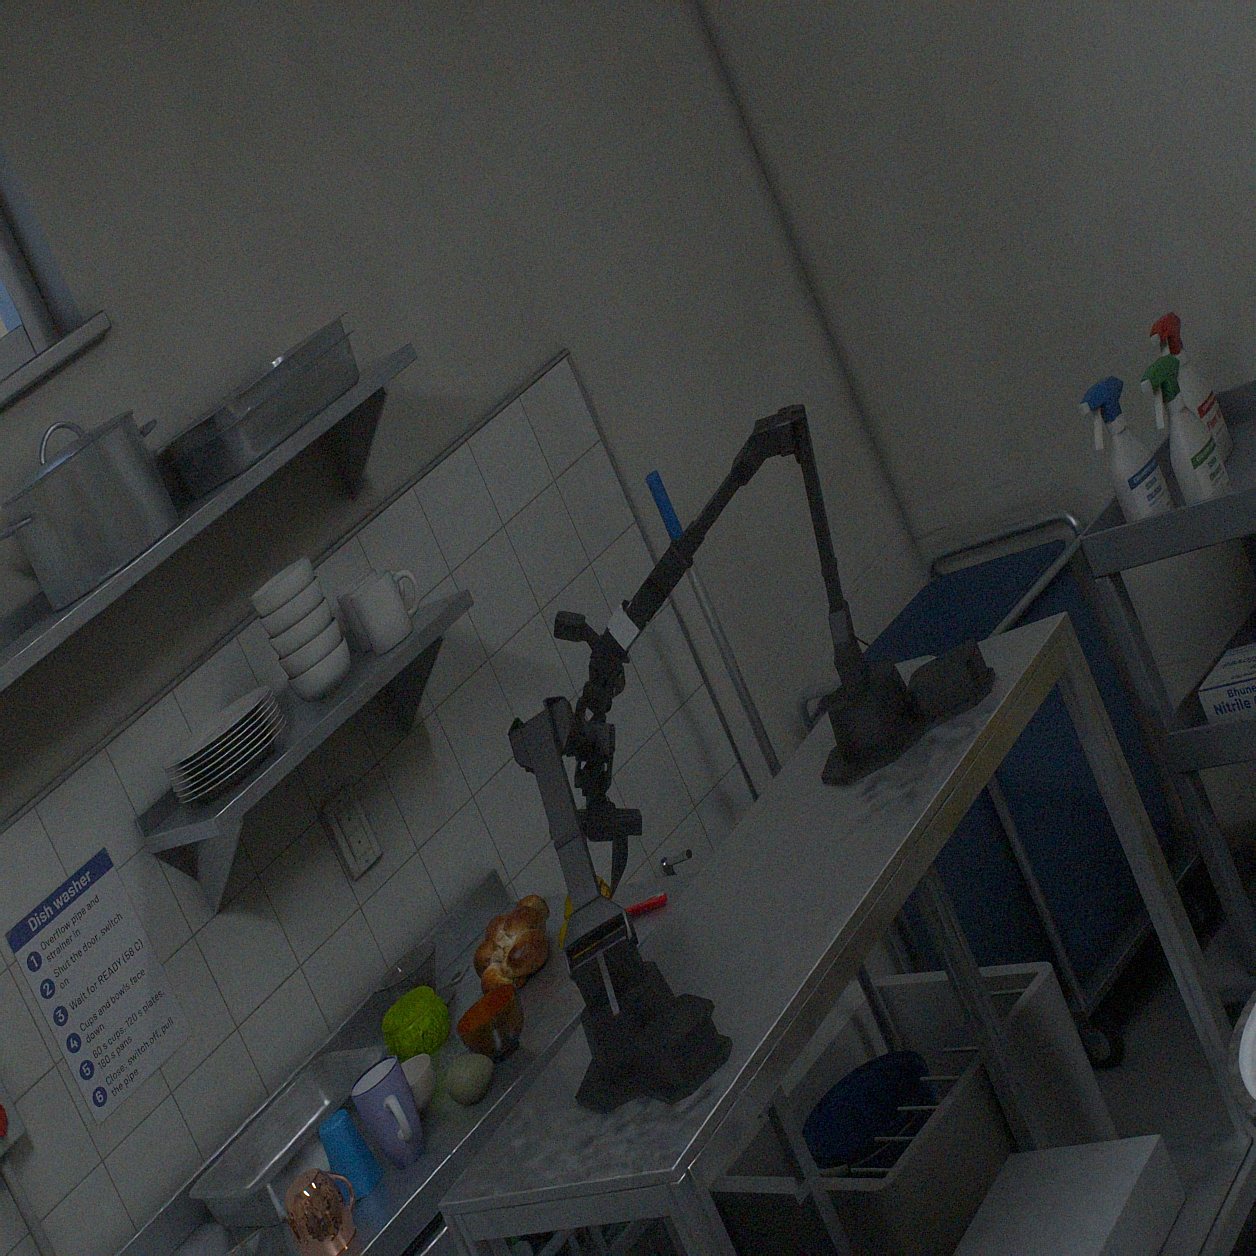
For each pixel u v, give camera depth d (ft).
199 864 12.309
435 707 13.457
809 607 15.366
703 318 15.109
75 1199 11.791
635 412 14.667
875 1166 13.313
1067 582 14.631
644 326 14.798
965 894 14.599
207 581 12.693
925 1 13.997
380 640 12.435
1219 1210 11.571
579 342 14.462
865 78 14.598
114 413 12.479
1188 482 12.181
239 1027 12.456
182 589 12.595
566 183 14.554
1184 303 13.526
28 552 11.641
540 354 14.266
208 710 12.573
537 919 12.360
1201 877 15.332
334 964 12.851
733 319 15.267
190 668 12.527
